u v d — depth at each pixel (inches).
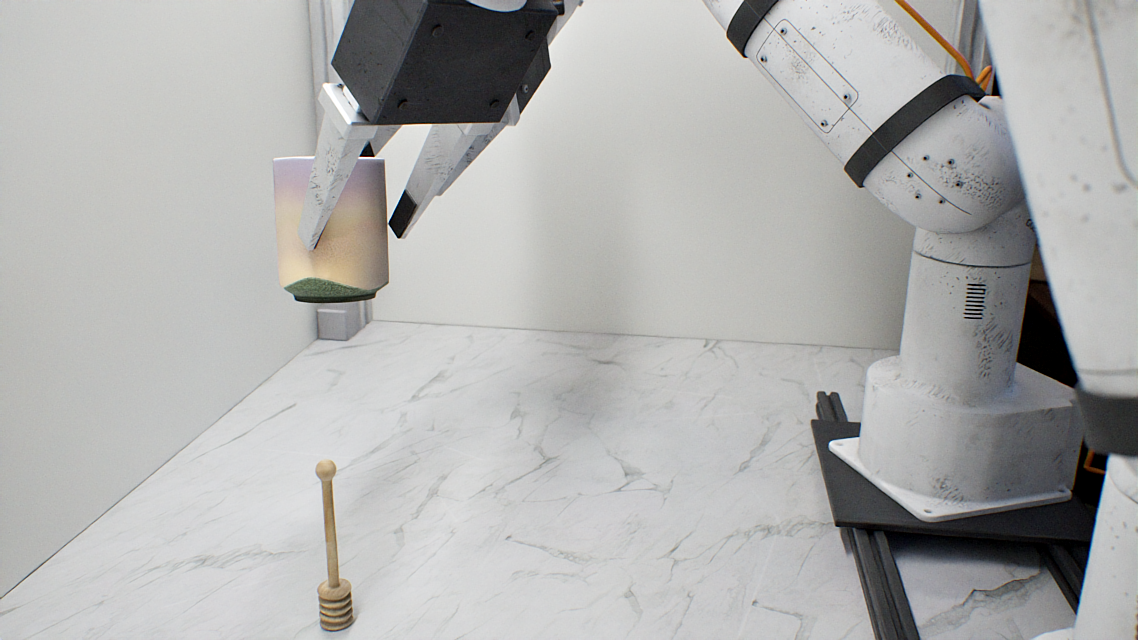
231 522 28.03
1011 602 24.67
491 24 19.53
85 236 26.83
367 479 30.69
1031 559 26.64
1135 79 8.52
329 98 20.45
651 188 42.57
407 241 44.92
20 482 24.76
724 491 30.21
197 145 32.48
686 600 24.58
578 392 37.93
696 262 43.28
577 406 36.58
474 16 19.07
